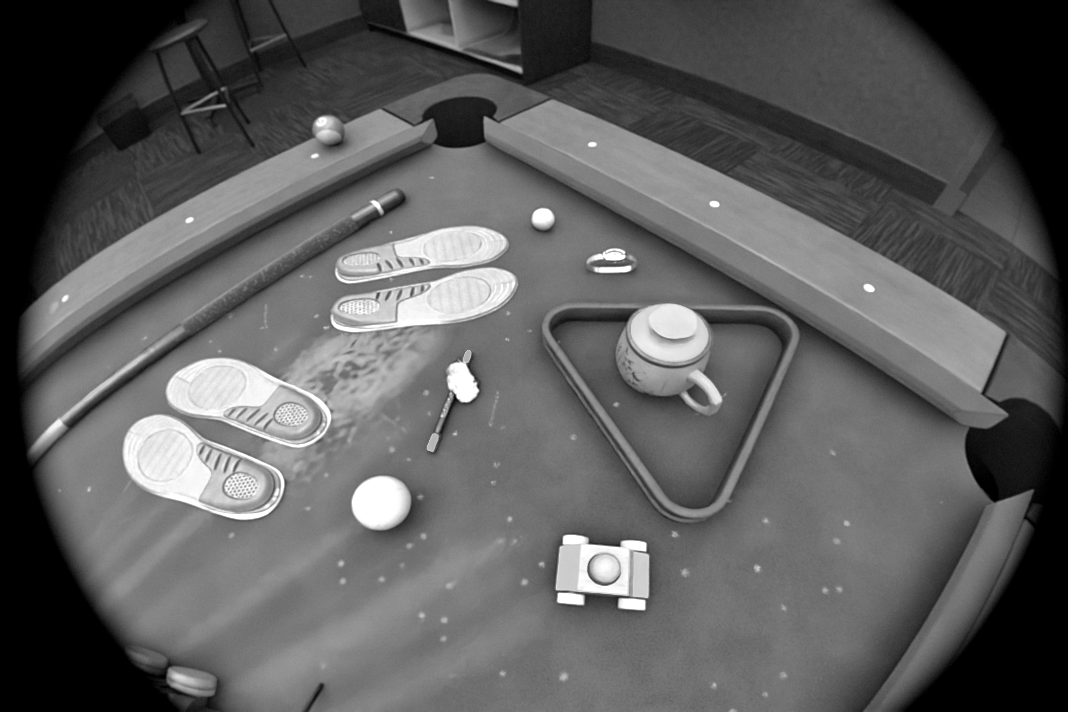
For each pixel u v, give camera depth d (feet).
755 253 1.964
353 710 1.173
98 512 1.512
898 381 1.721
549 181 2.532
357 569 1.409
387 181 2.603
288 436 1.632
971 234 5.776
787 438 1.610
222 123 8.442
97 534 1.461
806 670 1.186
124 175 7.660
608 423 1.561
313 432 1.652
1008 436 1.657
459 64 9.236
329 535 1.473
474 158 2.698
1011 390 1.507
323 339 1.949
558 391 1.758
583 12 8.034
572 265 2.146
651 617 1.303
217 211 2.317
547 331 1.798
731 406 1.693
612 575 1.167
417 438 1.667
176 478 1.573
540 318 1.969
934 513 1.416
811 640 1.232
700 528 1.447
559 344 1.886
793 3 5.642
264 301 2.096
